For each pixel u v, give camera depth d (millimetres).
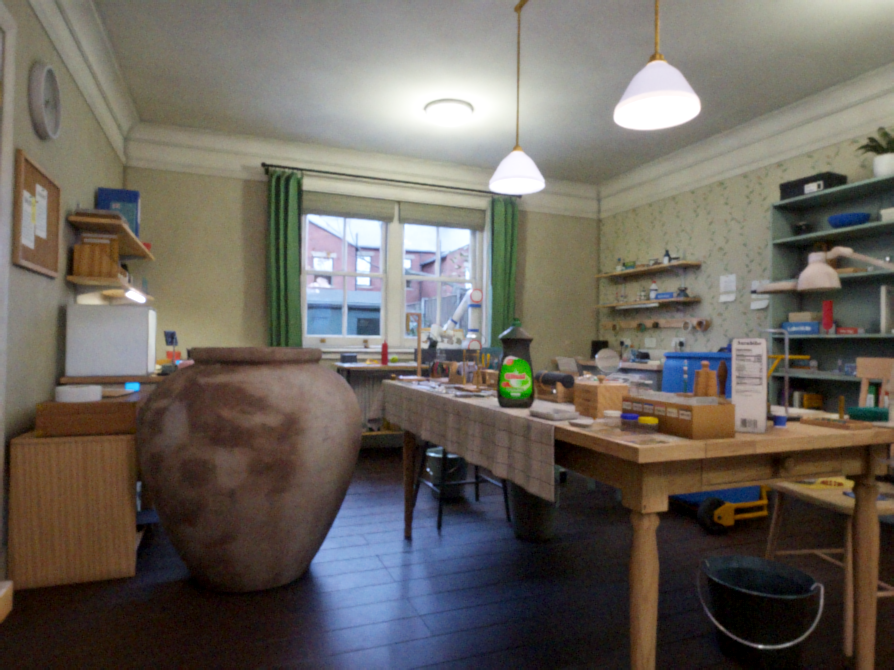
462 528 2900
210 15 2902
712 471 1272
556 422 1410
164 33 3078
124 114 4096
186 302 4529
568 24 2939
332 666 1649
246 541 2009
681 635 1855
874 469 1466
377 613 1977
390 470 4184
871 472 1461
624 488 1244
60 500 2161
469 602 2072
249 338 4702
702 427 1191
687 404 1276
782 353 3779
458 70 3457
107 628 1842
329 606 2025
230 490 1937
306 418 2039
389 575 2302
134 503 2253
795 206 3766
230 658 1681
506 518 3077
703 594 2164
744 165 4300
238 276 4675
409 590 2166
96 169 3482
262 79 3612
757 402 1284
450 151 4929
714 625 1924
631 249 5515
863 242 3473
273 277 4601
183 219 4526
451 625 1900
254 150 4710
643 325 5268
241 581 2087
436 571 2350
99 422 2238
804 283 1579
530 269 5687
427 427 2208
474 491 3625
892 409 1397
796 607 1630
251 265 4713
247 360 2100
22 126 2216
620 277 5592
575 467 1433
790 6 2747
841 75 3435
